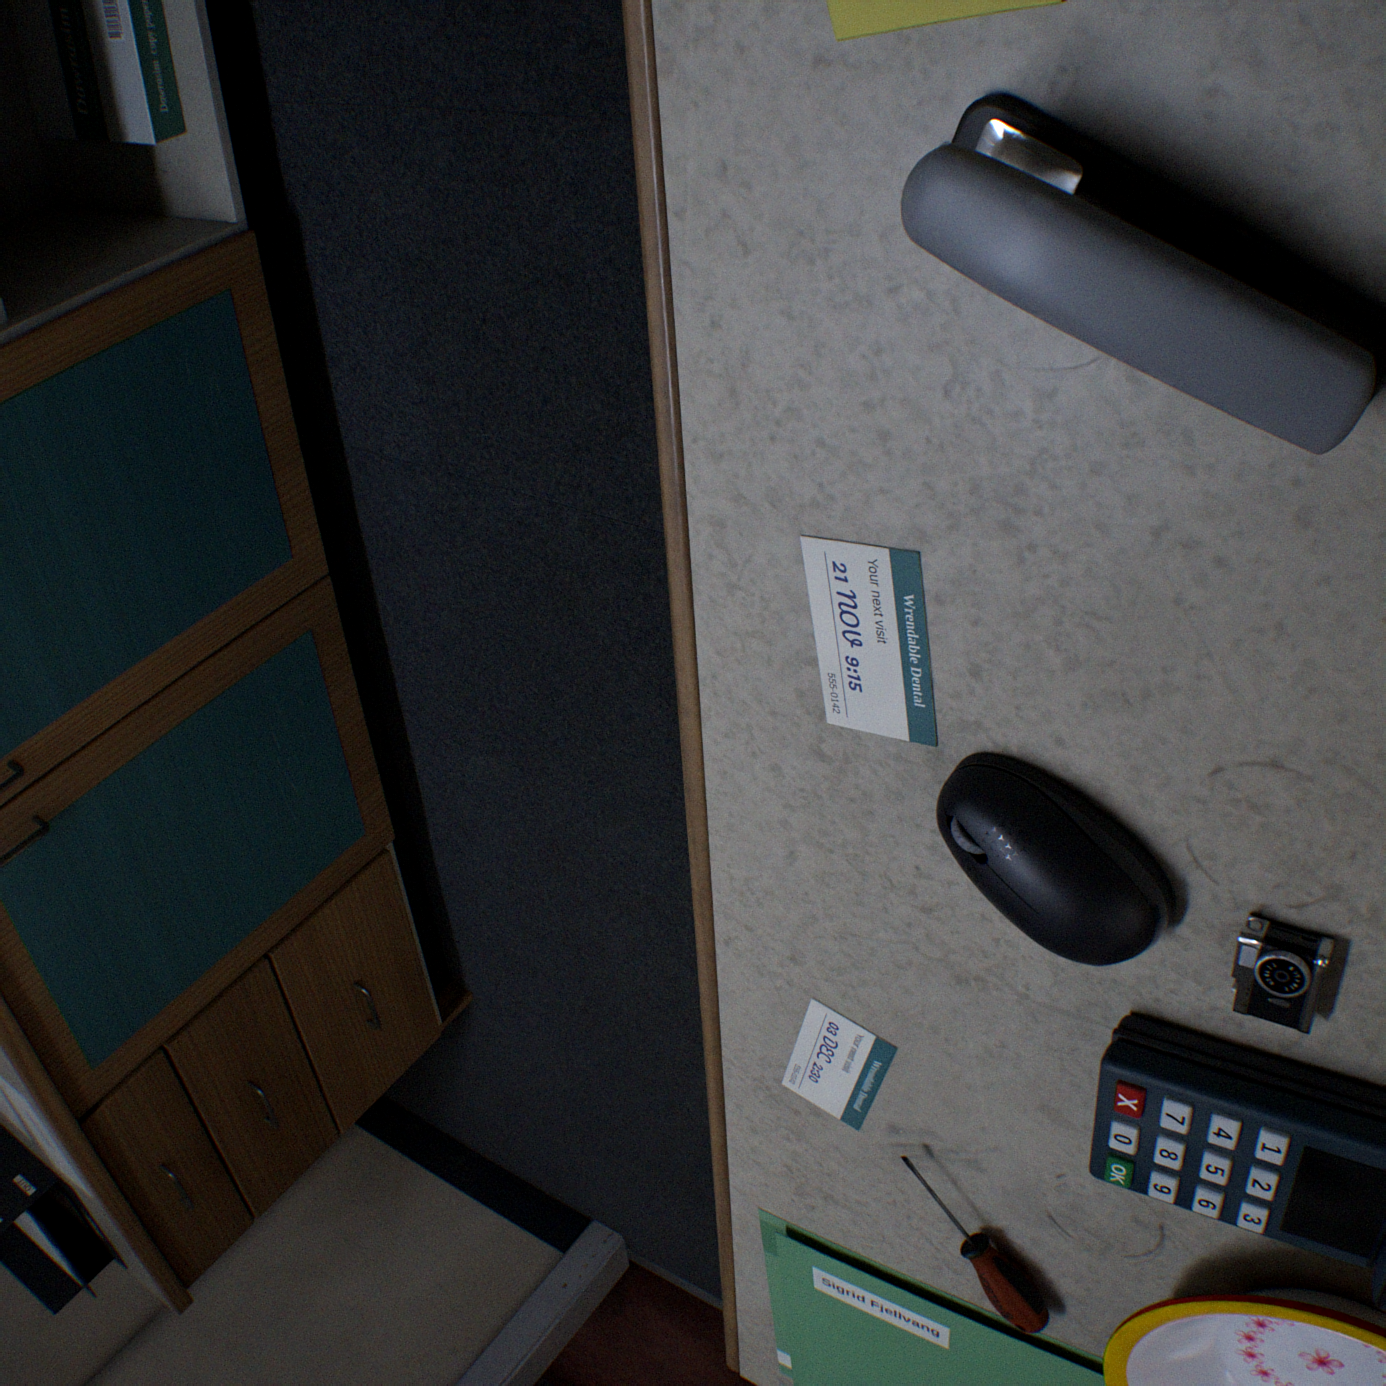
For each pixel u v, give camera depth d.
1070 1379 0.735
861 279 0.450
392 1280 2.805
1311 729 0.437
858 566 0.518
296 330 1.822
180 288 1.550
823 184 0.437
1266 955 0.479
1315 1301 0.555
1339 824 0.449
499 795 2.156
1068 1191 0.652
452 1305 2.750
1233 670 0.445
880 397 0.472
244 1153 2.121
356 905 2.194
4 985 1.618
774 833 0.634
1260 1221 0.527
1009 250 0.351
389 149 1.544
